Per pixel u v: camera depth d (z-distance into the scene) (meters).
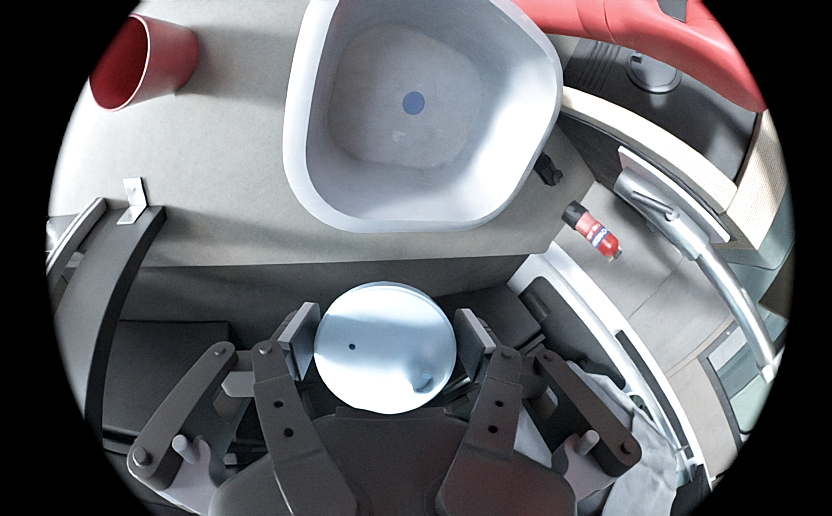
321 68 0.104
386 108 0.233
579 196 0.685
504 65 0.196
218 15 0.060
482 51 0.186
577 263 0.752
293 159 0.133
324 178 0.181
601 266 0.662
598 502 0.150
